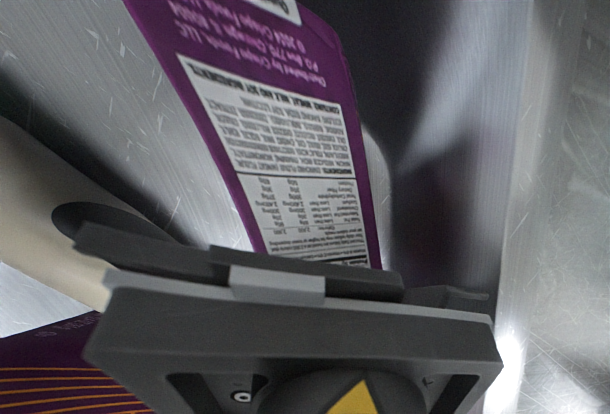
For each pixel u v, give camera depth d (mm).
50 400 162
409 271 256
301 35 109
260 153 115
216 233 230
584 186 125
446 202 169
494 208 125
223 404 96
